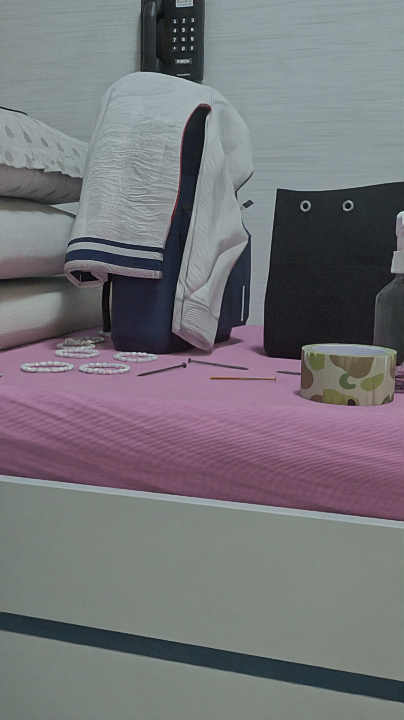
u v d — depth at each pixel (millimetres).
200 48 1598
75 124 1734
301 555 708
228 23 1601
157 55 1625
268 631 729
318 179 1596
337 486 712
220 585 737
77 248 1125
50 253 1226
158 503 743
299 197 1118
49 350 1184
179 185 1092
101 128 1169
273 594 722
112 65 1688
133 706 787
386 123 1540
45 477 805
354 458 704
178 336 1177
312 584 709
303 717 733
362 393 789
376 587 692
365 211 1082
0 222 1081
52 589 794
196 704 765
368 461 700
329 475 712
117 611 775
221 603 739
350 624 704
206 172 1128
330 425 719
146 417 769
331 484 713
